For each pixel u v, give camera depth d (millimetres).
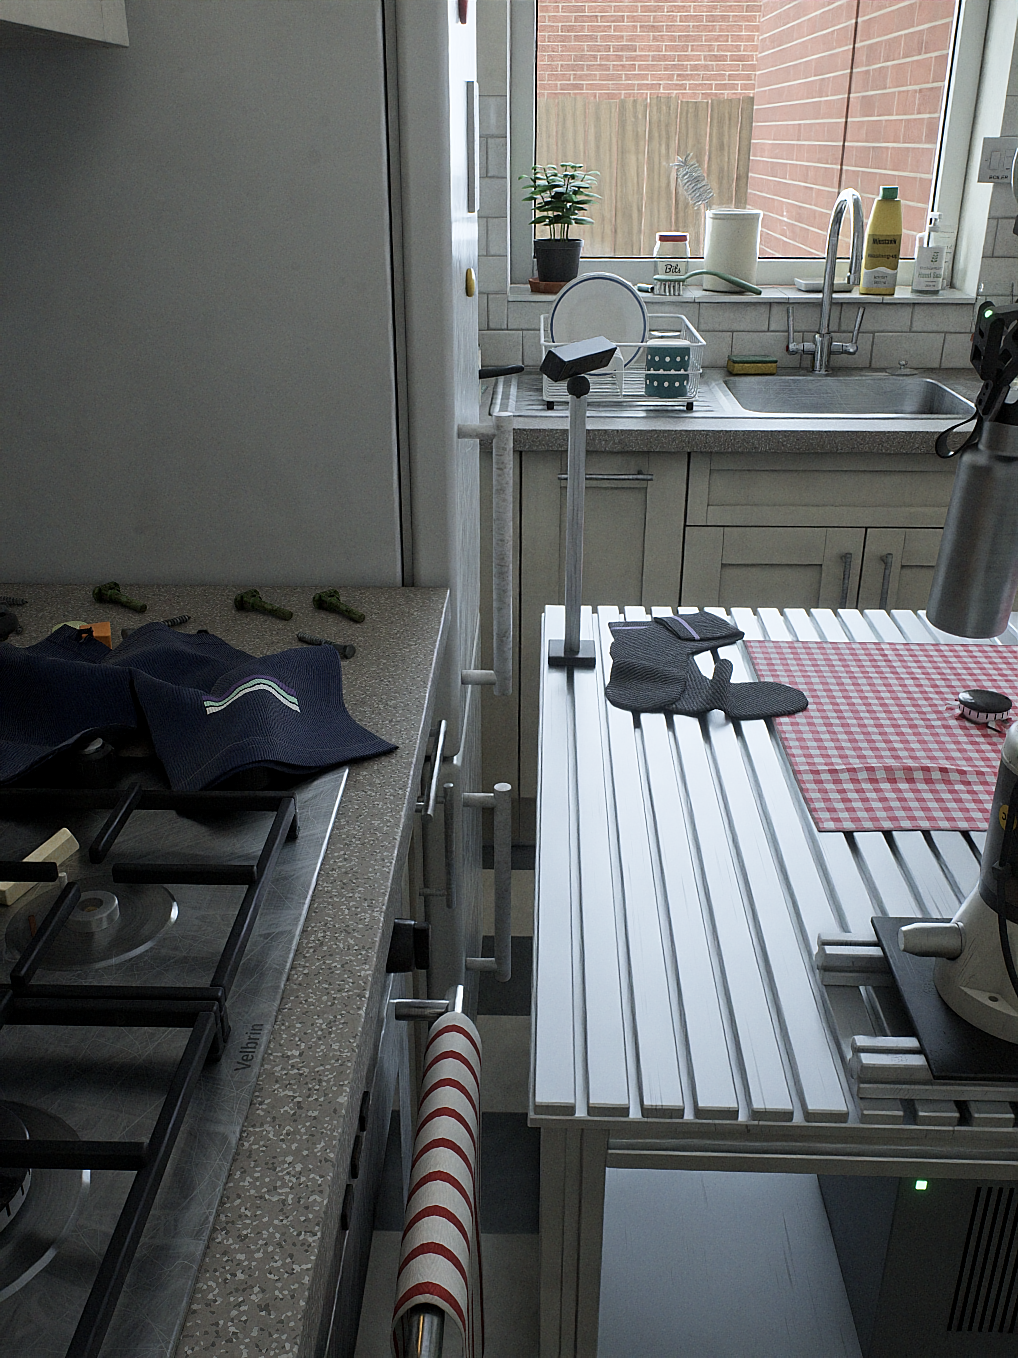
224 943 764
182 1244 557
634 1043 913
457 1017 980
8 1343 511
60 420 1330
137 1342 512
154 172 1226
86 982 729
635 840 1153
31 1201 576
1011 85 2452
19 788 877
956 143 2653
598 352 1408
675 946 1002
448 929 1587
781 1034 922
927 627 1666
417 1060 1546
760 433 2128
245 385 1309
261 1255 559
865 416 2207
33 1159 555
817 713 1405
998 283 2601
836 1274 1345
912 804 1214
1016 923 833
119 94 1198
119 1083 651
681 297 2614
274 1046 687
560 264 2641
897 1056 839
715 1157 867
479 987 2167
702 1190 1452
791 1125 840
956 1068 819
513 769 2454
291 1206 584
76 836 880
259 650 1214
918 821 1184
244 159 1218
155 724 981
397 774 979
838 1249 1360
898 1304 1199
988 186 2546
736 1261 1360
